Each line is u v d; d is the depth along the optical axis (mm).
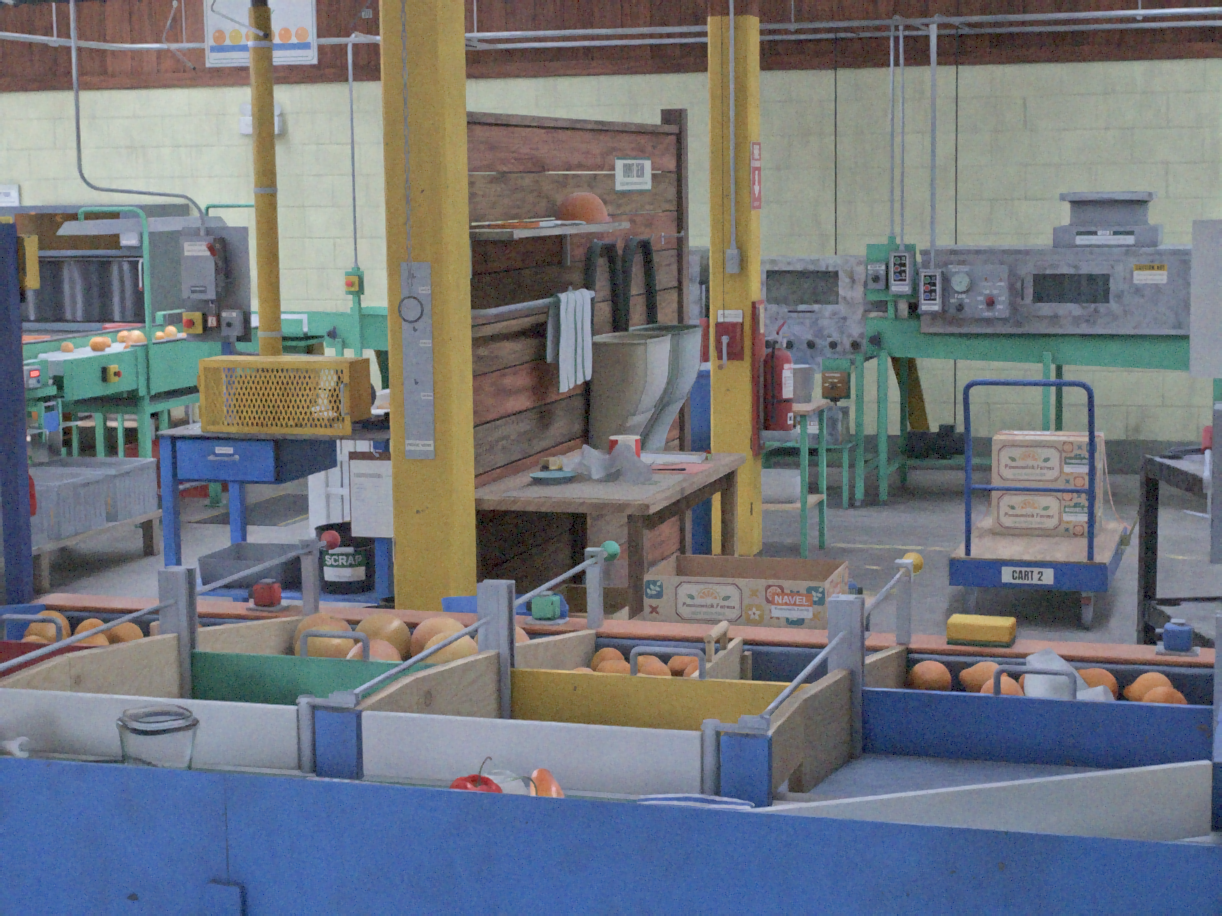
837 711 3202
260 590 4172
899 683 3717
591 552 3950
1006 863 2330
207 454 8264
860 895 2382
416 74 6158
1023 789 2532
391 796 2532
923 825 2352
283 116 14399
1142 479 5709
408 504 6325
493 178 6760
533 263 7135
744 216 9672
